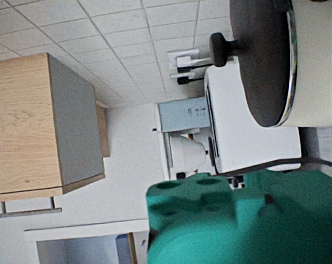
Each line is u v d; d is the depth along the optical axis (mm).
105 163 1831
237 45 226
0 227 1842
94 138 1105
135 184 1821
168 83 1352
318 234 62
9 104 753
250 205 61
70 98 897
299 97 179
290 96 178
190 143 1039
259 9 173
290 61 166
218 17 692
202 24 724
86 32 676
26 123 750
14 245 1836
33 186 745
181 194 77
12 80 754
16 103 752
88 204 1827
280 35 162
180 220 65
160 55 930
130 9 596
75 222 1827
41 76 752
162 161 993
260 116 214
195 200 73
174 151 1009
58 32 650
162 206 78
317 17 158
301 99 180
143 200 1817
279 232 62
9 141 750
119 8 584
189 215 73
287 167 738
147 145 1825
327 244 62
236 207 62
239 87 736
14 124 751
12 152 749
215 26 747
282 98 179
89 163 1002
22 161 747
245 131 726
